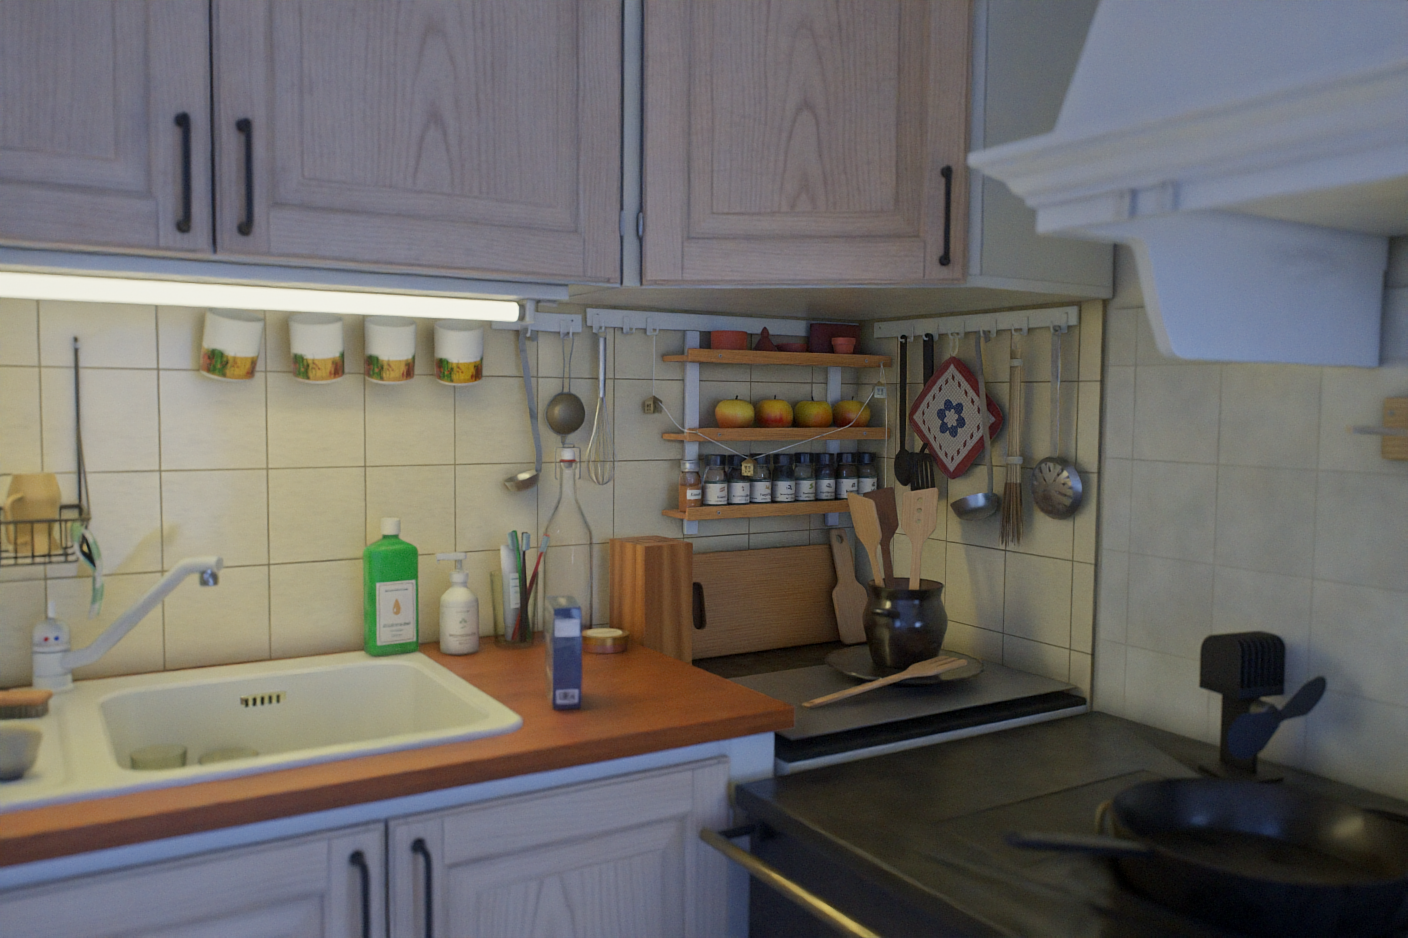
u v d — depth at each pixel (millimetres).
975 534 2095
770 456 2267
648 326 2090
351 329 1817
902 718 1685
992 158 1137
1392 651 1464
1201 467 1692
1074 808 1410
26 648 1605
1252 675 1504
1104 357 1847
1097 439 1854
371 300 1561
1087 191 1089
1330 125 877
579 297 1903
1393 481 1457
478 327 1851
